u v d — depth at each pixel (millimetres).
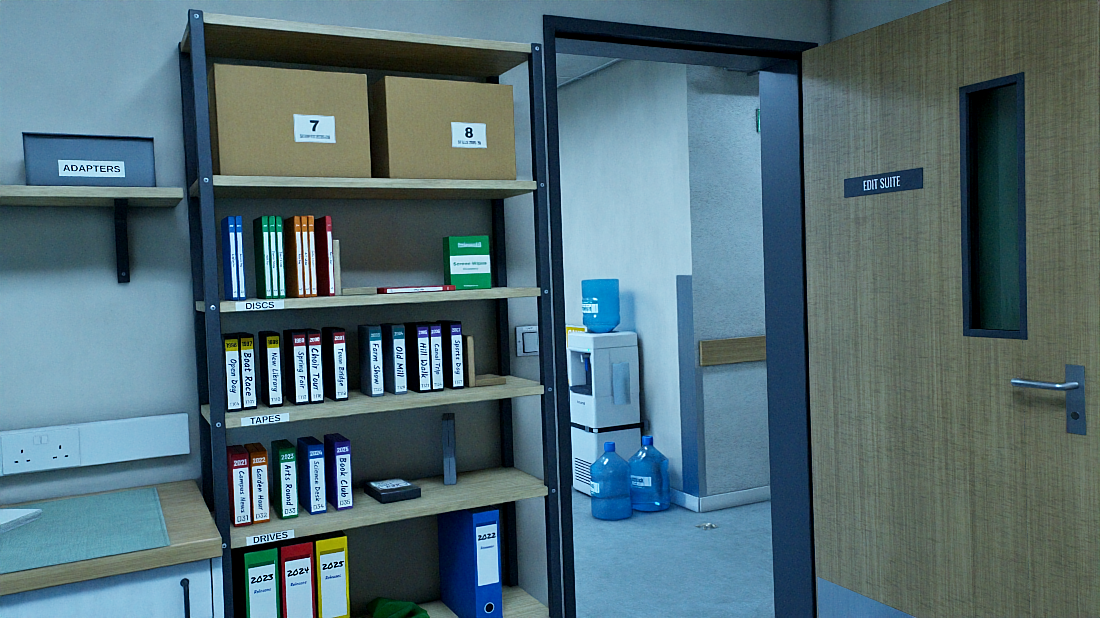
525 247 2545
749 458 4957
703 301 4798
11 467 1953
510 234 2523
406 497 2160
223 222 2032
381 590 2370
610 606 3522
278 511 2072
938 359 2545
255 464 2003
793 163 3103
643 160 5132
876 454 2768
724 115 4839
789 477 3203
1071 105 2172
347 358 2318
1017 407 2335
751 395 4957
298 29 1945
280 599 1991
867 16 2909
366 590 2352
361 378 2210
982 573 2457
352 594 2335
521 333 2534
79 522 1782
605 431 5115
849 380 2851
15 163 1981
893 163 2653
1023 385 2250
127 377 2086
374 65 2274
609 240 5522
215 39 1988
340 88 2004
